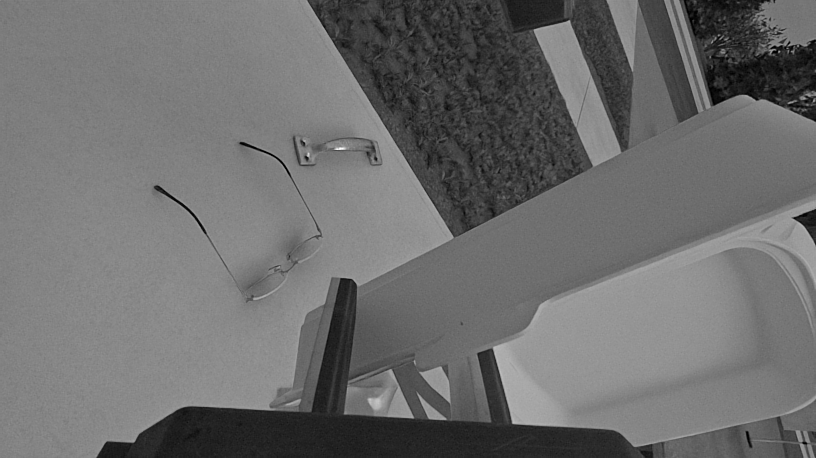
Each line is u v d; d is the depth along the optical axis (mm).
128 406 360
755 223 89
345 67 678
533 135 3382
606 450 87
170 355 393
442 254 149
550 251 124
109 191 385
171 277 409
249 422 84
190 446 79
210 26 505
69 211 359
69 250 353
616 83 7142
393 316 150
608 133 5729
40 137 355
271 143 534
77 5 399
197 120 465
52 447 318
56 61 376
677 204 108
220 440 80
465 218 2319
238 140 499
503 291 128
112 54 413
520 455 84
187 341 407
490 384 111
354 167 641
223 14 523
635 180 117
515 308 116
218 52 505
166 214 418
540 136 3537
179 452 78
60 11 387
